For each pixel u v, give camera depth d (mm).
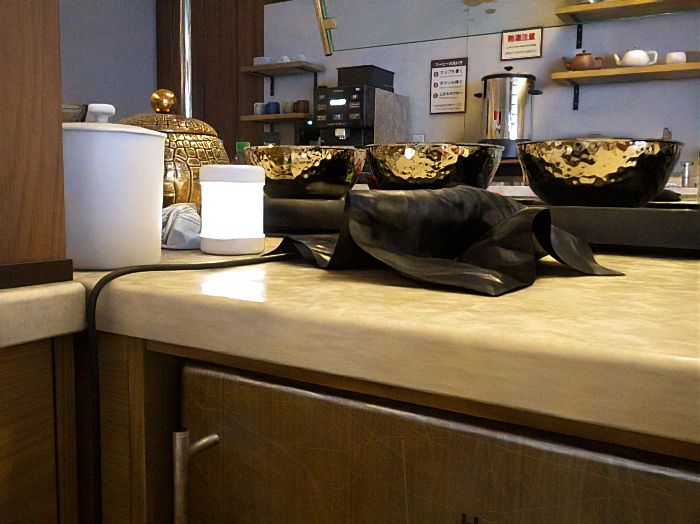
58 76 509
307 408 474
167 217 808
